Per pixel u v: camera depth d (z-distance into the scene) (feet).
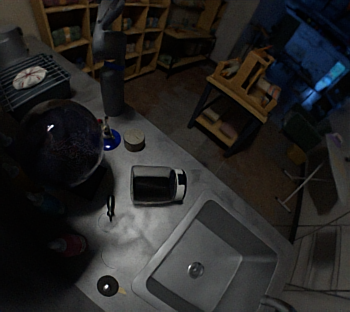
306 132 7.132
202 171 1.893
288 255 1.676
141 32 4.784
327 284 2.511
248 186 5.804
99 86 2.100
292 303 2.979
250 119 6.959
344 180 3.603
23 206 1.084
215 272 2.066
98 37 0.975
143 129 1.934
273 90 4.091
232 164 6.071
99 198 1.400
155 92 6.831
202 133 6.374
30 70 1.274
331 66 20.109
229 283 2.019
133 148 1.673
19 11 1.839
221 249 2.268
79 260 1.082
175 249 2.093
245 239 1.901
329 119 7.267
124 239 1.301
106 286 0.993
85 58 4.258
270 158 7.082
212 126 5.793
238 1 6.165
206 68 9.829
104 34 0.988
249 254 2.125
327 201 4.475
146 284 1.256
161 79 7.514
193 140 6.043
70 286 0.880
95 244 1.197
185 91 7.528
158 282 1.801
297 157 7.318
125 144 1.659
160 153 1.839
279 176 6.701
